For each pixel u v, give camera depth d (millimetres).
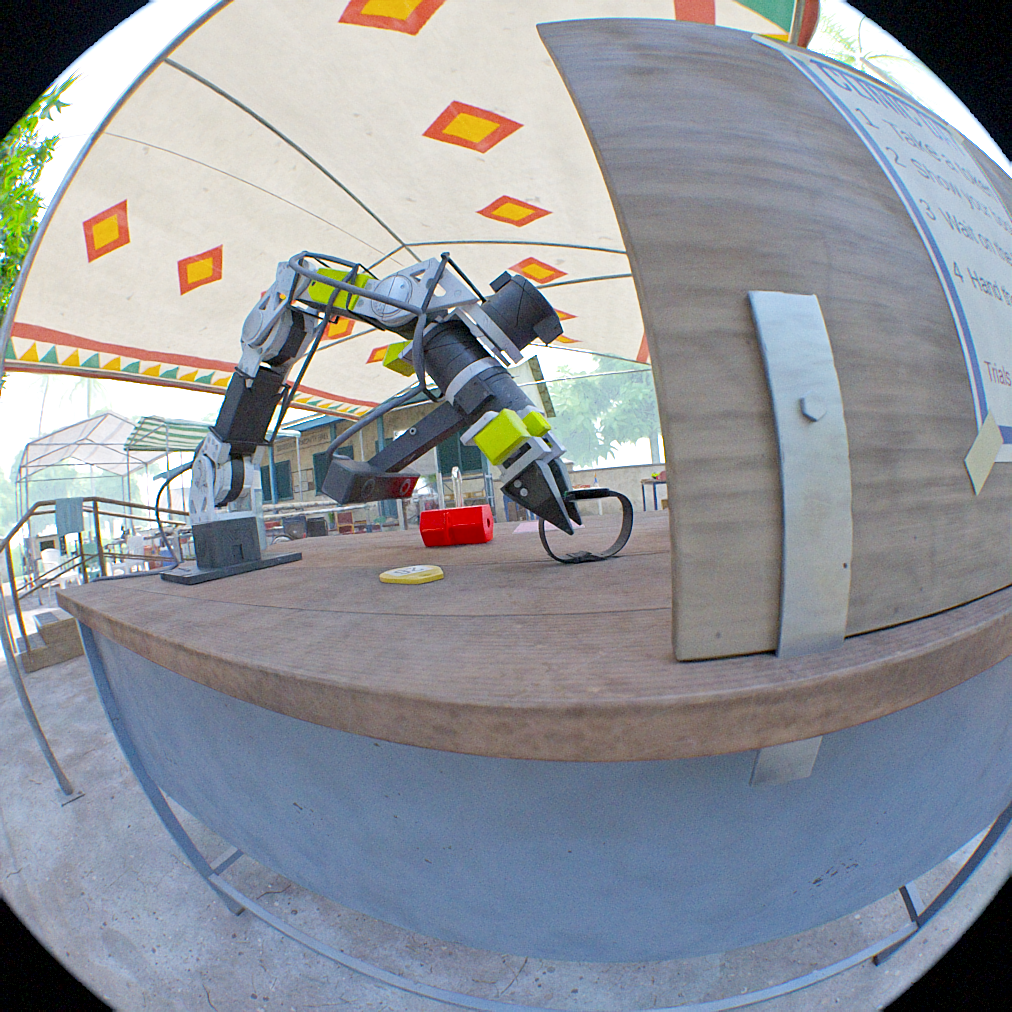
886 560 89
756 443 102
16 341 1108
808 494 95
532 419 281
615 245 2696
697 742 95
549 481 280
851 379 88
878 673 76
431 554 443
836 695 81
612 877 155
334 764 198
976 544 71
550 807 161
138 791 657
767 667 98
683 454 109
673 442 110
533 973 338
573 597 214
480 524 486
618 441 18954
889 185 59
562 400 18058
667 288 104
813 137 69
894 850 93
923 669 69
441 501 4543
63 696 1021
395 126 1453
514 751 112
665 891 147
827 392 89
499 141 1567
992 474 64
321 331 348
